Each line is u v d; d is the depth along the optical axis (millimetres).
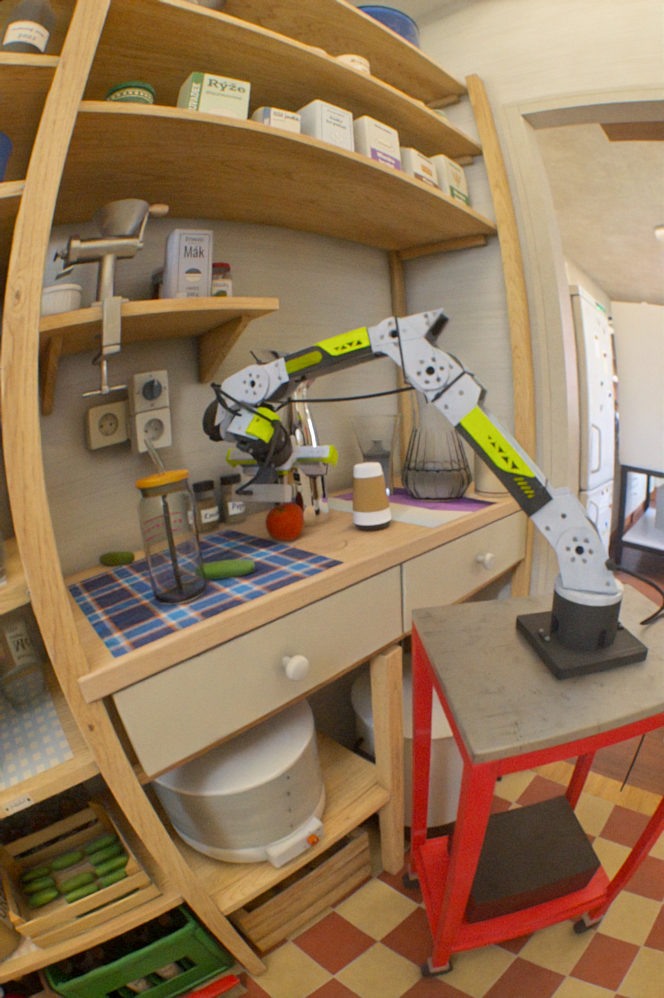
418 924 845
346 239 903
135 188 412
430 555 766
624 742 1350
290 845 678
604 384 2114
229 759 636
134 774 439
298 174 513
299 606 575
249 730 699
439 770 991
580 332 1804
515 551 1017
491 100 582
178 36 181
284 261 814
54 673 612
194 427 798
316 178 538
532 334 901
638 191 1456
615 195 1626
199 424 804
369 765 942
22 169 251
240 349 818
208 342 720
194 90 270
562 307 827
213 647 500
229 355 805
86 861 577
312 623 602
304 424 767
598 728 408
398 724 818
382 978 697
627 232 2168
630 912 728
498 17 343
